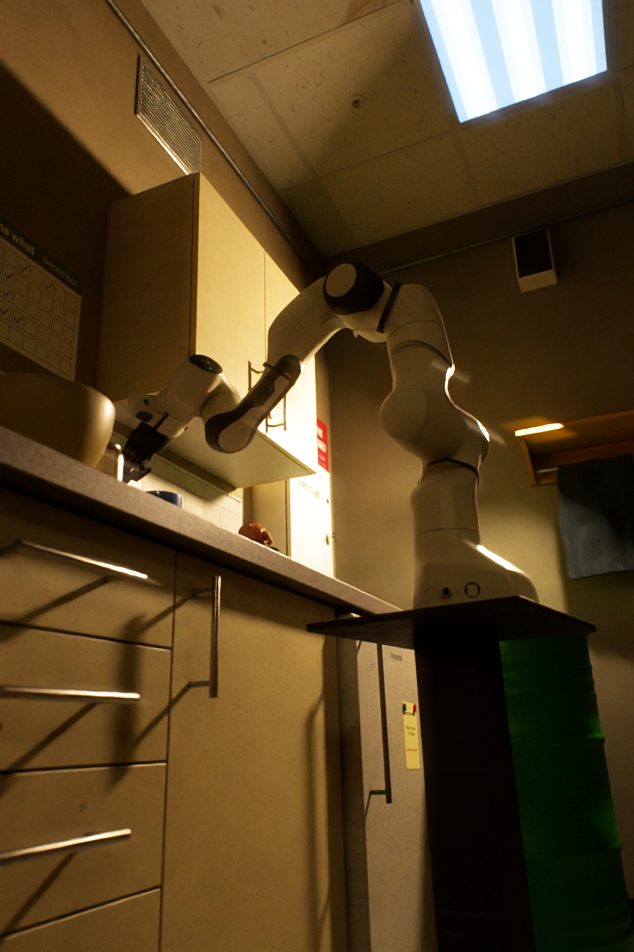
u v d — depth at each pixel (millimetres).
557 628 1149
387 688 1668
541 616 1030
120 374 1837
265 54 2619
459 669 1083
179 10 2456
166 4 2436
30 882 732
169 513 981
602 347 2976
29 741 758
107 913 820
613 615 2663
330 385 3458
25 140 1783
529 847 1872
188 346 1773
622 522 2657
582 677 2087
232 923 1035
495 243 3322
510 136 3012
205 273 1872
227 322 1939
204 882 991
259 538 1287
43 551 758
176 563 1049
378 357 3395
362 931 1361
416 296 1328
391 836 1539
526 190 3309
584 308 3057
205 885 992
